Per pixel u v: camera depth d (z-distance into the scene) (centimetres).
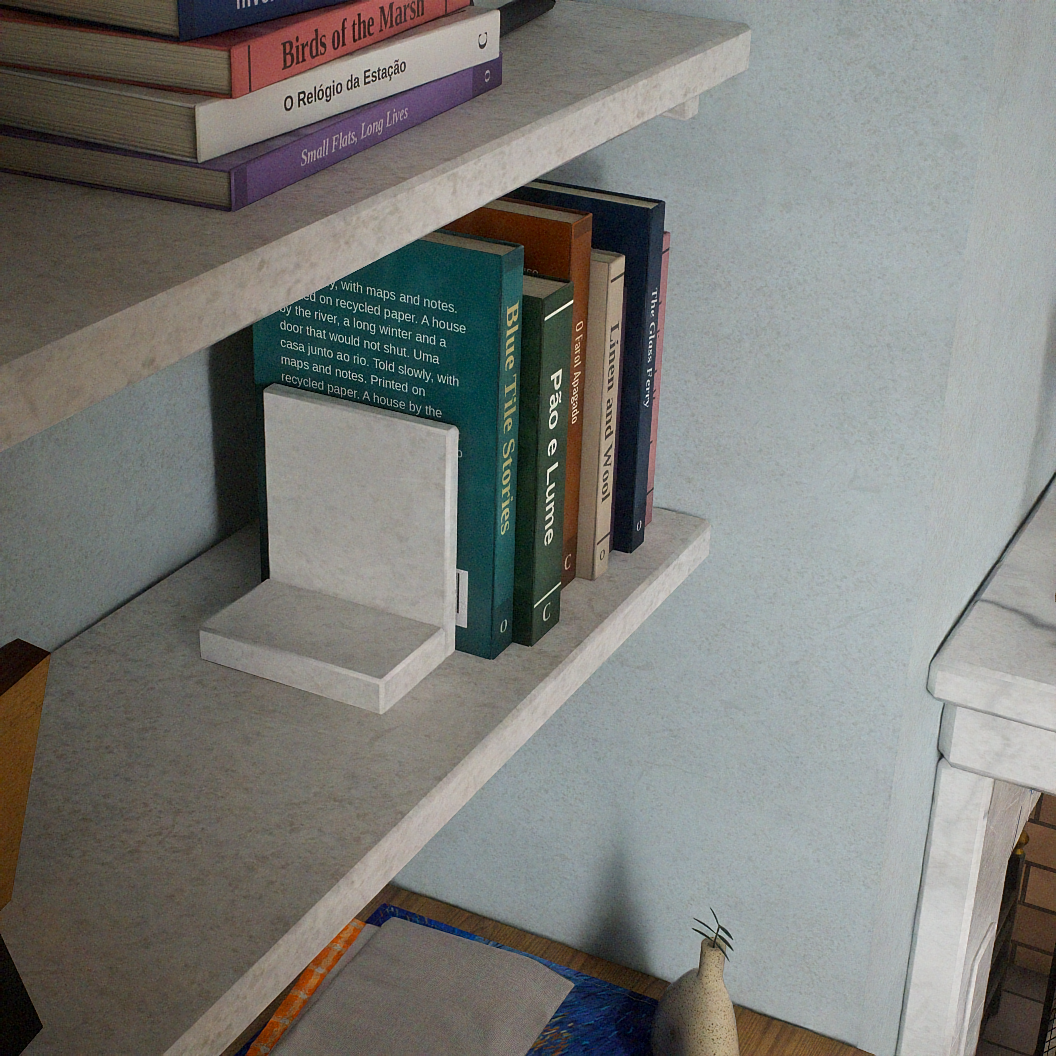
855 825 130.1
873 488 119.8
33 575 105.4
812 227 115.1
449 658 108.4
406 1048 132.9
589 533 116.1
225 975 83.3
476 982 139.3
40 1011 80.9
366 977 139.3
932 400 115.7
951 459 120.9
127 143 77.0
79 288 66.9
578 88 96.0
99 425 107.6
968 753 136.0
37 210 74.9
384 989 138.2
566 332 104.0
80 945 84.8
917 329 114.5
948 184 110.3
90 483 108.1
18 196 76.5
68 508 106.8
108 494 109.8
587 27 109.3
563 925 145.8
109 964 83.7
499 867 146.6
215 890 88.6
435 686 105.6
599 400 112.2
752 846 134.7
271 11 79.1
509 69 99.3
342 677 102.8
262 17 78.7
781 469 122.3
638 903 141.5
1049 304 138.5
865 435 118.7
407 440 103.4
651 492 123.8
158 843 91.8
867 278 114.7
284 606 108.7
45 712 102.0
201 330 69.0
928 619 125.8
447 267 99.7
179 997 81.9
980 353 121.4
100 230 72.9
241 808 94.6
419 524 105.3
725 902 137.7
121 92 76.0
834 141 112.4
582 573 117.5
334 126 81.4
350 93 83.3
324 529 108.5
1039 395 143.3
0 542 102.2
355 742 100.3
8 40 78.7
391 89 86.1
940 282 112.7
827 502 121.6
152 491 113.6
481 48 92.2
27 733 81.7
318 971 139.9
